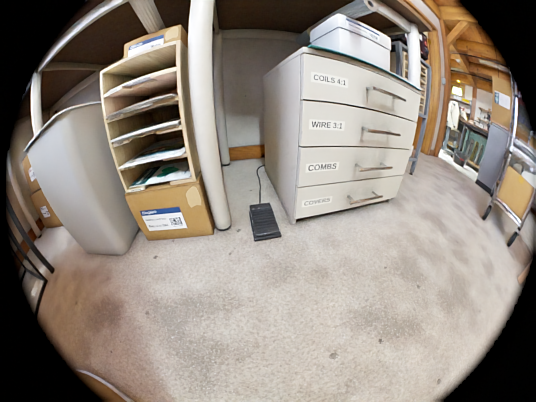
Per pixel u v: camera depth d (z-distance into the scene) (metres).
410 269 0.349
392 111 0.392
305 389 0.143
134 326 0.207
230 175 0.904
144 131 0.294
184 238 0.492
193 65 0.262
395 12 0.210
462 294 0.194
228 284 0.365
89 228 0.287
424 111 0.705
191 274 0.379
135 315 0.234
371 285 0.337
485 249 0.269
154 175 0.425
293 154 0.453
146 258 0.399
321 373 0.171
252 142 1.091
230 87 0.859
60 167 0.161
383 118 0.400
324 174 0.458
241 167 1.001
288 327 0.272
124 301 0.254
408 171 1.017
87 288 0.226
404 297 0.280
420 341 0.158
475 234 0.368
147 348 0.172
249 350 0.224
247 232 0.529
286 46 0.772
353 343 0.218
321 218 0.586
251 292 0.349
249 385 0.154
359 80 0.325
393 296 0.293
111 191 0.350
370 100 0.361
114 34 0.212
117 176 0.384
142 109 0.312
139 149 0.438
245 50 0.743
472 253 0.296
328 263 0.417
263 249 0.469
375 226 0.532
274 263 0.425
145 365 0.132
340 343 0.224
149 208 0.404
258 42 0.727
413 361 0.122
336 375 0.161
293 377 0.170
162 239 0.474
